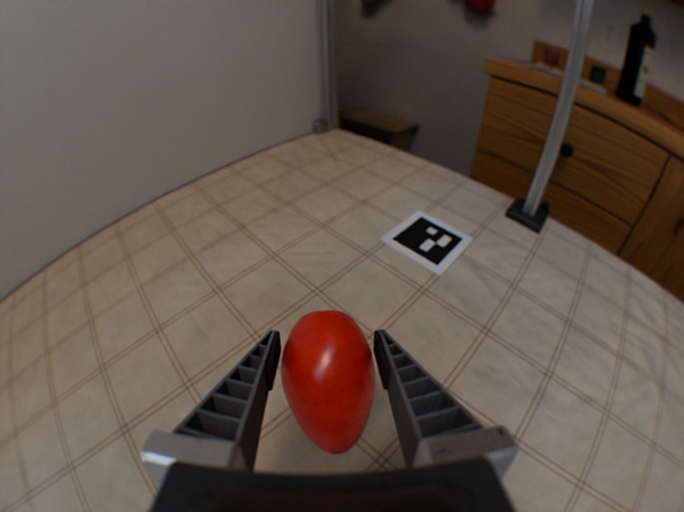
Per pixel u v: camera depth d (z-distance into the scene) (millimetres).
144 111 366
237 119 500
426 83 1175
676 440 140
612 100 393
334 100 608
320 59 543
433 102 1208
